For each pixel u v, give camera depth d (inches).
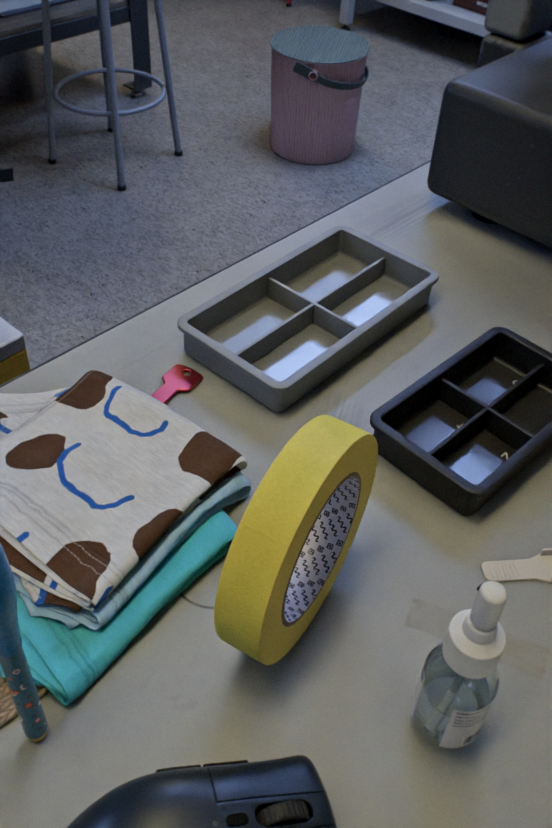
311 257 26.15
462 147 27.66
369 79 126.32
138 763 14.81
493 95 26.29
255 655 14.47
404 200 30.47
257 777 13.50
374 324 23.02
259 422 21.45
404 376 23.07
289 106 100.44
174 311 24.82
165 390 21.99
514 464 19.22
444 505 19.63
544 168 25.87
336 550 16.99
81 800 14.29
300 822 13.41
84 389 20.98
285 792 13.44
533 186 26.44
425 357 23.73
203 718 15.48
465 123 27.15
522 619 17.39
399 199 30.51
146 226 92.02
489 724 15.64
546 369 22.44
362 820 14.25
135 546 16.85
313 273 26.37
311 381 22.09
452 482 18.81
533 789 14.78
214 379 22.62
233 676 16.14
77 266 85.61
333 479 14.27
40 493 18.08
